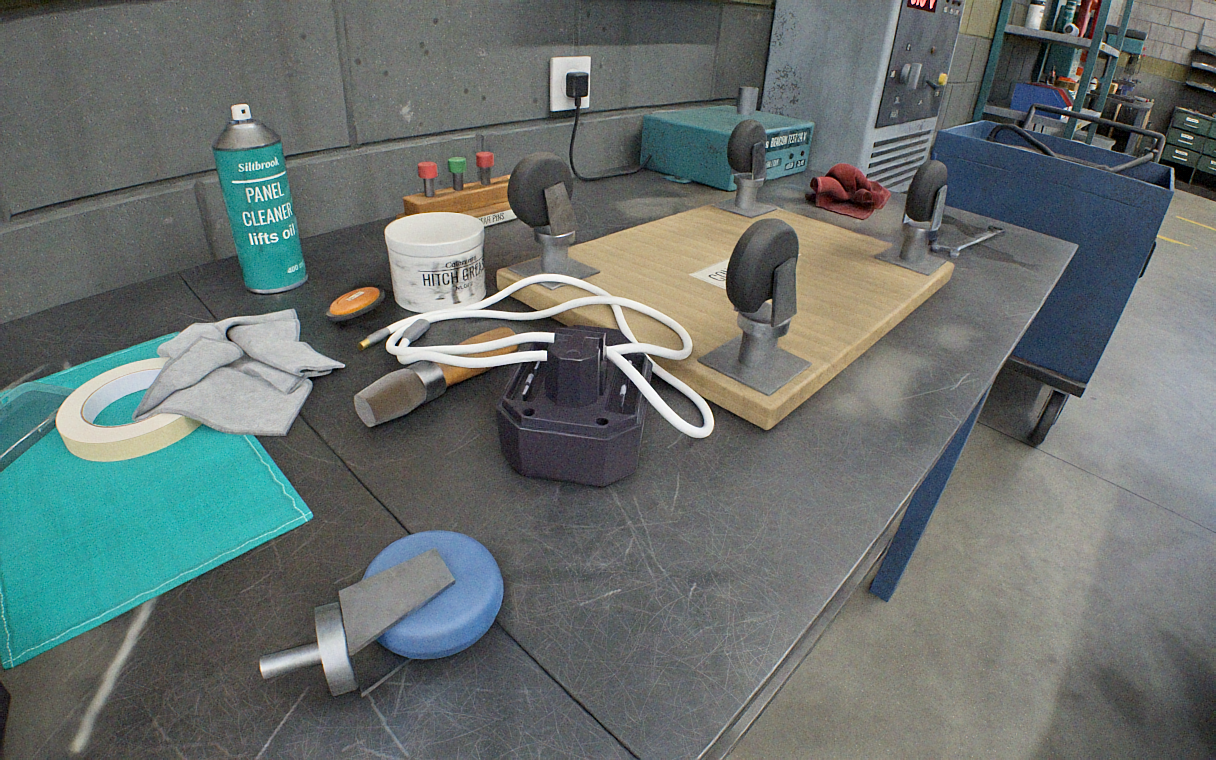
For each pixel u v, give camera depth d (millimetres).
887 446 459
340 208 799
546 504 392
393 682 282
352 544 354
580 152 1074
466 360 449
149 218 632
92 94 544
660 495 404
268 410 454
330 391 485
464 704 276
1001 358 588
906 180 1561
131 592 308
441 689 281
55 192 553
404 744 257
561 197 589
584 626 316
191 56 598
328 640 257
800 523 387
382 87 771
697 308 591
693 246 736
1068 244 934
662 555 360
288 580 328
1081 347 1716
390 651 292
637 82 1104
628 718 274
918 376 550
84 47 520
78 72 526
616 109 1095
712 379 487
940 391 530
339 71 722
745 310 444
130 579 315
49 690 253
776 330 468
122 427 401
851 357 553
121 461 396
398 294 609
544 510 387
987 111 2749
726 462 436
